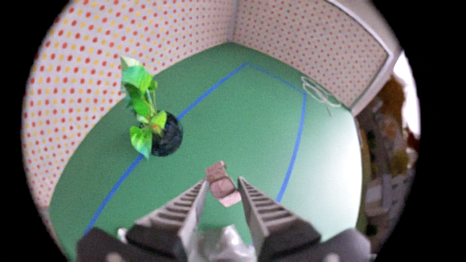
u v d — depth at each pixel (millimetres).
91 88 269
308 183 317
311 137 421
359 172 338
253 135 398
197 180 306
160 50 475
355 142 447
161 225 51
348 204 256
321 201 280
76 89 205
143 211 236
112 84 356
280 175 330
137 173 290
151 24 332
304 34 536
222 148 363
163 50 490
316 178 327
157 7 284
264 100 499
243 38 841
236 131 400
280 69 708
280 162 353
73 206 150
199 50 714
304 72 756
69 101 191
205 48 749
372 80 337
